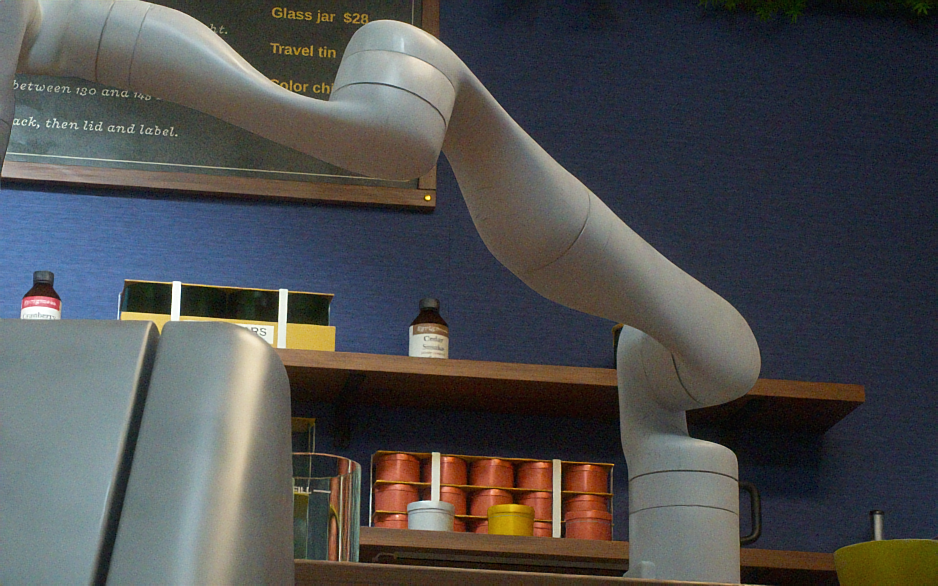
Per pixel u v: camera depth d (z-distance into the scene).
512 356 3.995
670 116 4.149
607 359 4.010
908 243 4.125
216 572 0.721
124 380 0.804
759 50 4.202
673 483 2.082
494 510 3.732
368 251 4.023
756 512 3.849
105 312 3.947
